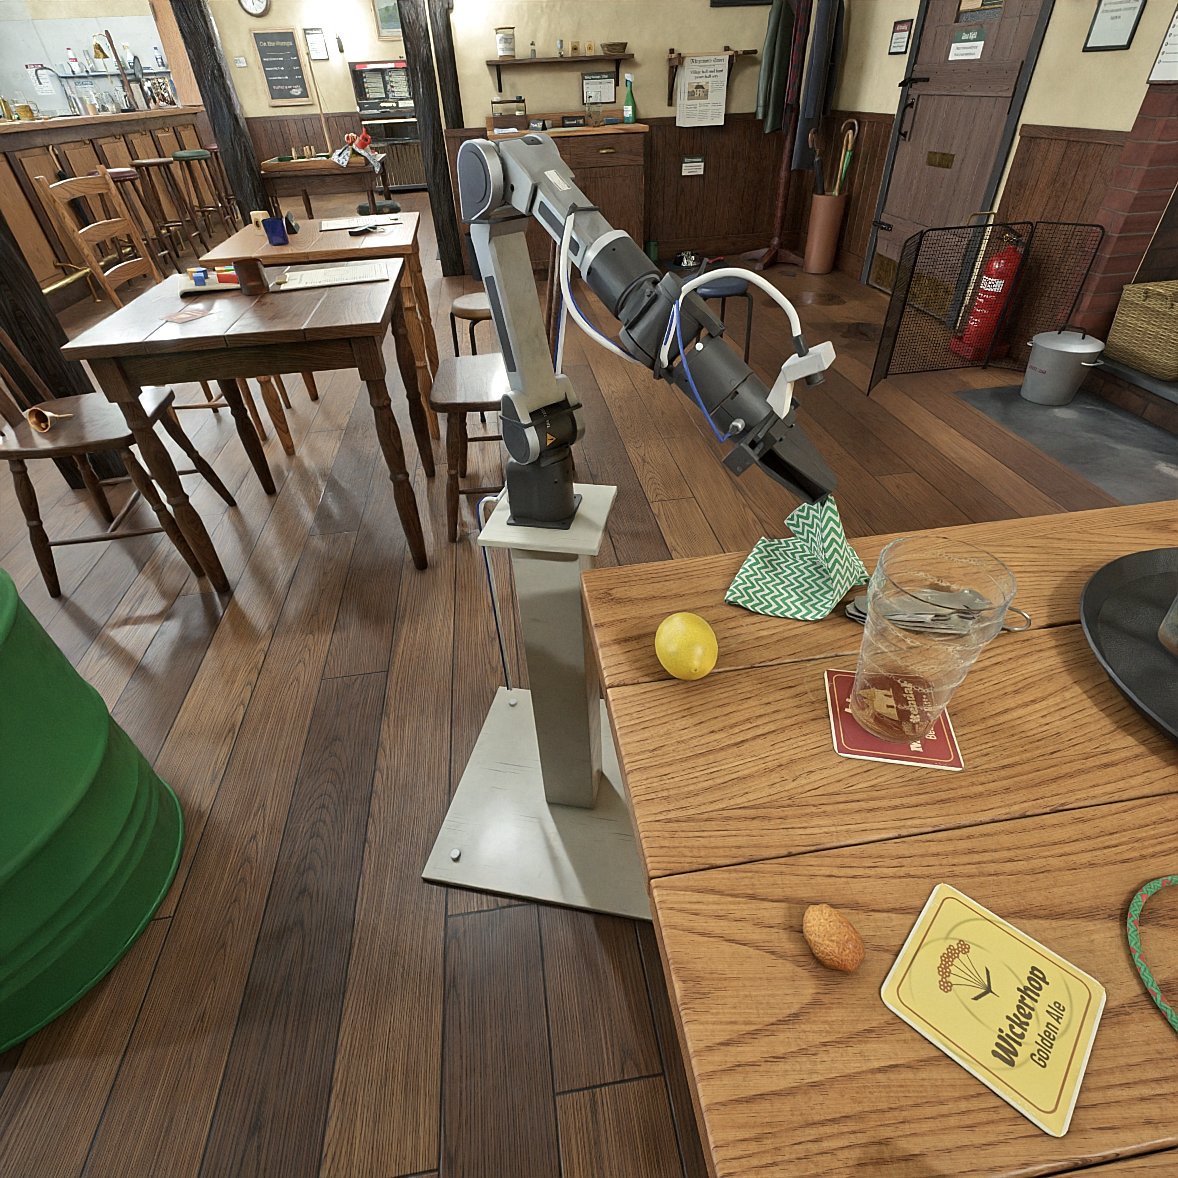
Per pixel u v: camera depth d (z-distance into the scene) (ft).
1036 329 9.306
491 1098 3.064
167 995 3.471
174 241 19.141
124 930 3.638
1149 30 7.643
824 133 15.039
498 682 5.183
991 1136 1.051
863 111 13.428
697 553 6.464
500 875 3.881
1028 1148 1.038
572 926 3.671
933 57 11.229
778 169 15.798
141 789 3.857
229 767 4.631
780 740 1.687
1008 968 1.237
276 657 5.513
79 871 3.325
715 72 13.926
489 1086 3.101
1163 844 1.426
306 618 5.905
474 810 4.235
